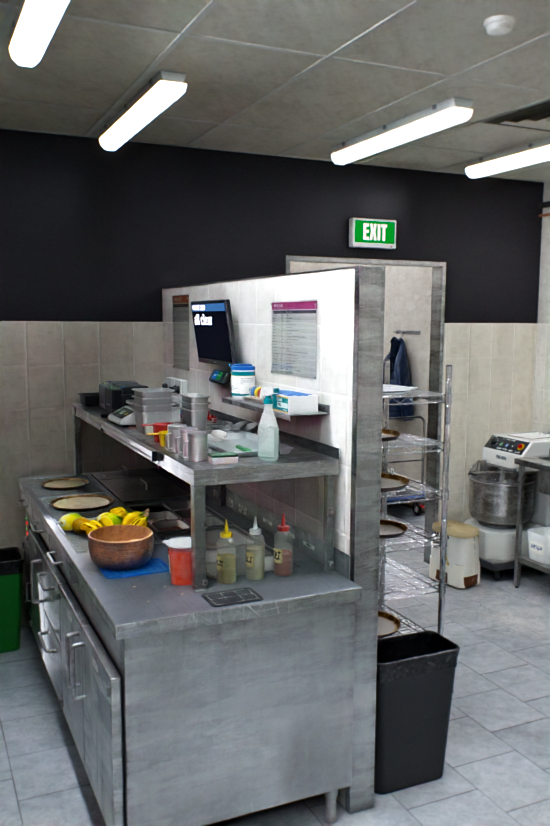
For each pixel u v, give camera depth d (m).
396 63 3.226
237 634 2.604
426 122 3.915
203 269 4.932
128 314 4.771
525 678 4.071
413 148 4.820
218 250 4.959
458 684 4.000
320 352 2.987
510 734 3.520
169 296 4.704
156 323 4.845
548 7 2.640
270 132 4.429
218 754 2.626
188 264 4.889
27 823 2.880
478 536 5.448
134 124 3.865
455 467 5.912
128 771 2.501
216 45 3.026
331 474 2.850
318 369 3.008
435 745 3.129
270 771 2.717
